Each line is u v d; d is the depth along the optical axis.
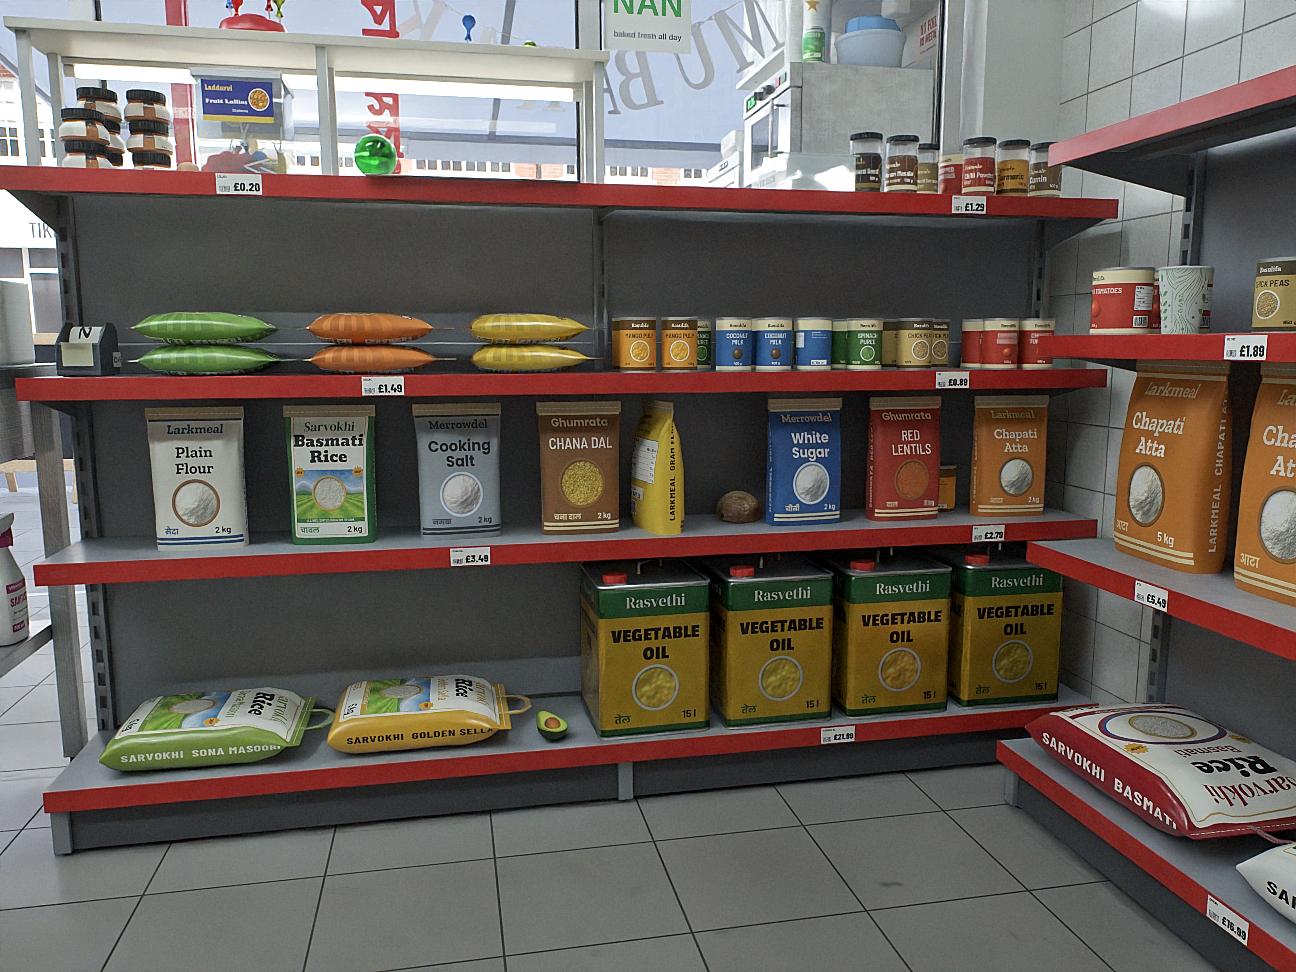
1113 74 2.162
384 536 2.010
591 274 2.150
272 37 1.755
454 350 2.114
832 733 2.073
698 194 1.894
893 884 1.727
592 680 2.062
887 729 2.099
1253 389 1.782
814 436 2.108
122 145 1.840
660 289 2.185
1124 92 2.129
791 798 2.053
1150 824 1.611
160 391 1.752
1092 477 2.275
